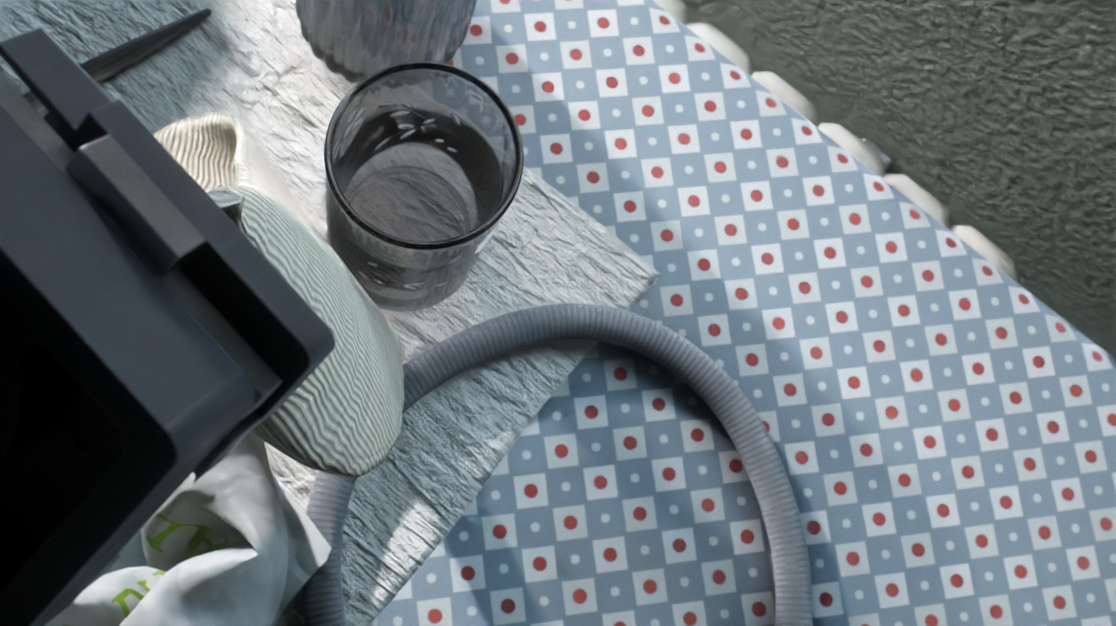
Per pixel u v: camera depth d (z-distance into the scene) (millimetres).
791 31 905
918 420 569
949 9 789
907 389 572
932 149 907
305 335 235
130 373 217
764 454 541
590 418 548
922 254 590
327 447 408
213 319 233
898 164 947
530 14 594
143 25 564
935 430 569
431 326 548
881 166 852
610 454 545
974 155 882
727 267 575
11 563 259
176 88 559
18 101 236
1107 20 717
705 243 576
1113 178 812
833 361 571
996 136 852
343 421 413
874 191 595
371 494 526
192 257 237
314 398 396
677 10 854
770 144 594
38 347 225
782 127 597
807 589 529
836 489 555
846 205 591
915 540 554
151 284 229
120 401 216
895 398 570
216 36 568
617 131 584
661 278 569
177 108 557
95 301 221
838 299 579
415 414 537
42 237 222
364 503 524
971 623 548
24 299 218
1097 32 728
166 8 568
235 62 566
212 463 240
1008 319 588
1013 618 552
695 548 540
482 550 527
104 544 229
